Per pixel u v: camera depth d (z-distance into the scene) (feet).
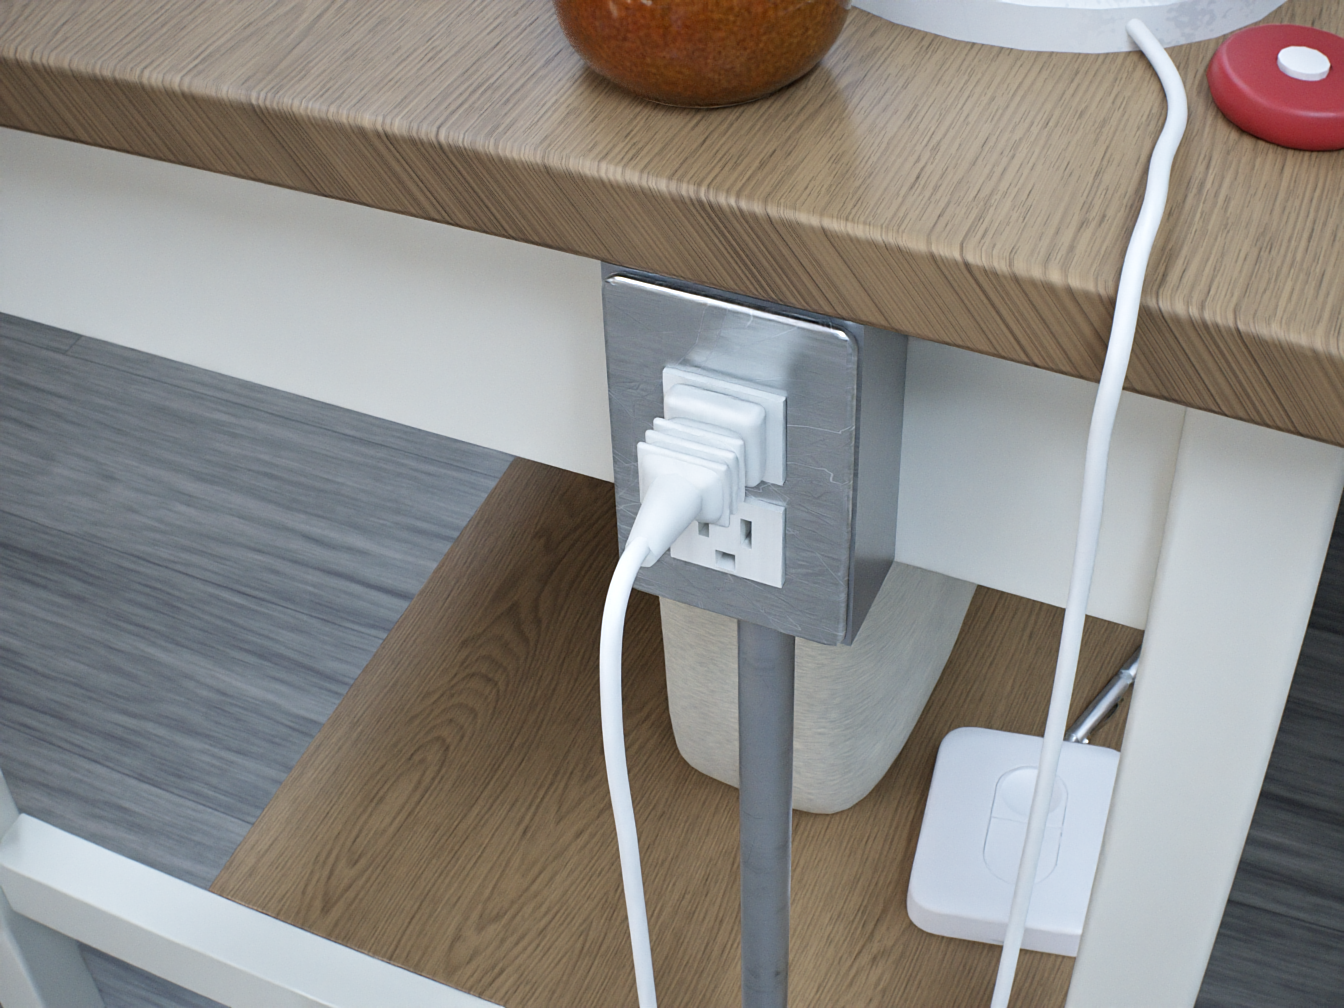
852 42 1.773
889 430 1.823
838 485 1.755
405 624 3.795
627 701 3.645
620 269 1.710
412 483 5.048
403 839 3.426
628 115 1.691
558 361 1.997
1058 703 1.755
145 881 3.361
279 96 1.735
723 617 3.131
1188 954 2.148
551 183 1.660
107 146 1.851
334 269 2.041
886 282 1.587
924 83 1.720
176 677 4.586
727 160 1.638
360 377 2.135
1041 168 1.623
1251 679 1.841
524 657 3.728
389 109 1.711
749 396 1.719
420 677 3.697
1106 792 3.361
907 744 3.556
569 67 1.752
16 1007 3.755
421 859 3.394
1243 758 1.914
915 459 1.890
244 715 4.500
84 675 4.594
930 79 1.725
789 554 1.837
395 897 3.336
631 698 3.650
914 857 3.375
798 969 3.217
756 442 1.713
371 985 3.207
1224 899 2.071
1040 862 3.260
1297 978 3.910
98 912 3.335
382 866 3.384
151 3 1.874
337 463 5.110
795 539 1.821
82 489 5.063
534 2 1.840
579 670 3.702
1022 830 3.309
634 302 1.710
